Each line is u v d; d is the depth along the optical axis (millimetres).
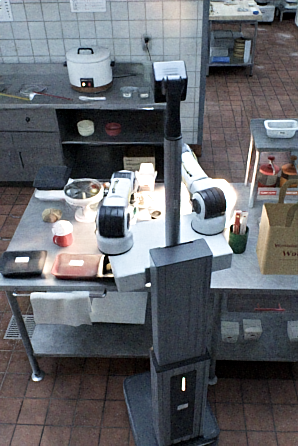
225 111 5562
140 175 2540
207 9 3775
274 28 8456
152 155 4334
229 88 6148
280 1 9079
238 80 6376
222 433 2357
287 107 5611
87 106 3621
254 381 2595
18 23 3910
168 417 1886
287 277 2075
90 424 2411
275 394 2528
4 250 3555
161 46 3988
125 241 1478
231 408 2467
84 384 2602
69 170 2645
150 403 2238
